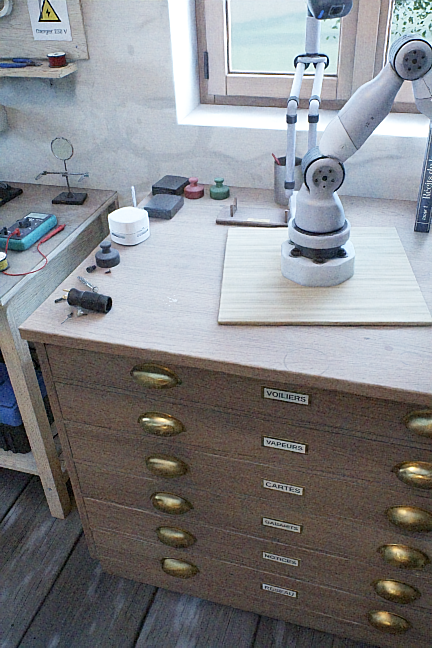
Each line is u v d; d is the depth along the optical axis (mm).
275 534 1289
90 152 1731
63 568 1660
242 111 1679
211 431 1168
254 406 1097
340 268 1157
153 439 1234
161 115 1603
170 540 1377
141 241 1373
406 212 1454
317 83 1274
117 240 1368
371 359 999
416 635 1343
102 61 1567
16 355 1436
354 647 1450
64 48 1559
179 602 1561
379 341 1038
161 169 1694
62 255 1588
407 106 1594
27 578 1634
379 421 1030
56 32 1539
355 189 1562
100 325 1111
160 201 1495
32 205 1701
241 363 1005
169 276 1248
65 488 1761
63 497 1757
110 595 1585
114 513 1426
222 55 1637
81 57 1559
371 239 1326
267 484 1204
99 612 1548
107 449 1296
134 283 1230
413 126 1513
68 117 1689
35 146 1770
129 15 1479
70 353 1162
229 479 1232
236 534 1330
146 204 1487
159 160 1680
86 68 1590
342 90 1596
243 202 1539
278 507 1238
